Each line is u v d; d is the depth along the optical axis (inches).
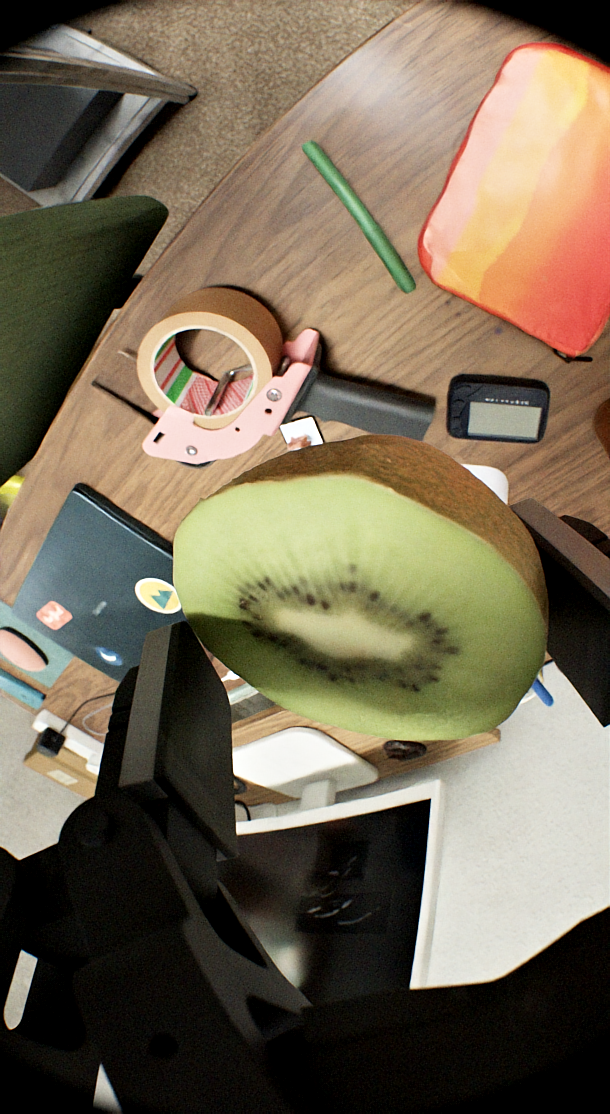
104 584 24.07
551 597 2.89
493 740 21.96
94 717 37.09
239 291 14.48
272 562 2.92
